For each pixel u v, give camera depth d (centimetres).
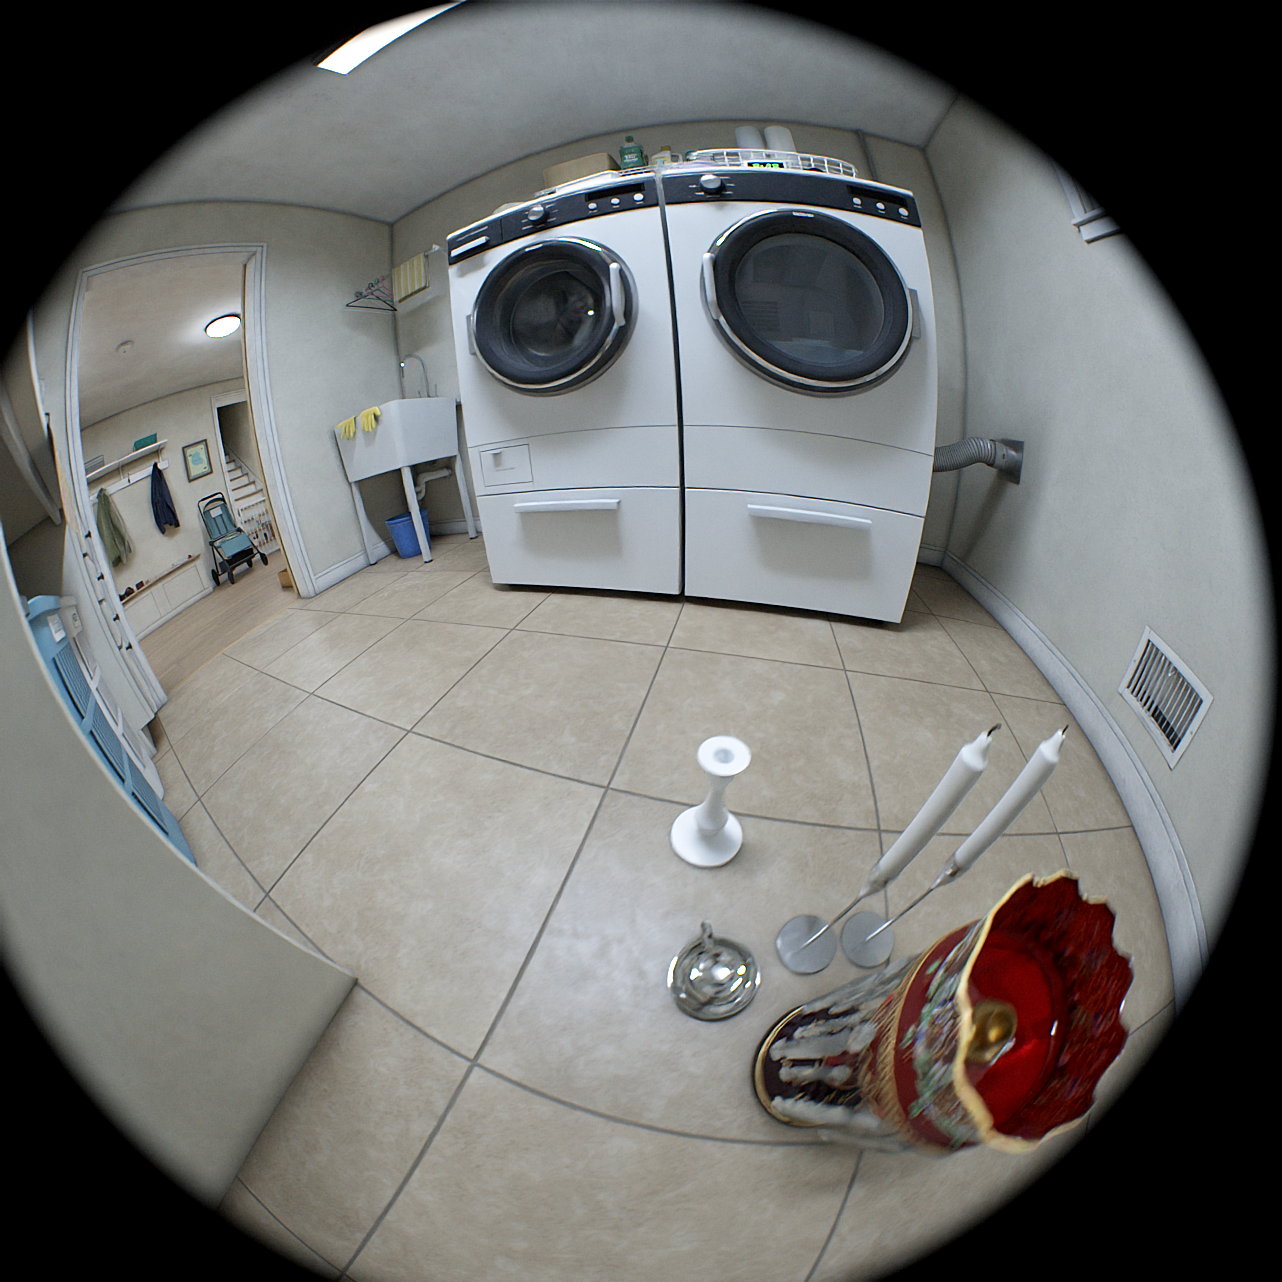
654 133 59.2
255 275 64.0
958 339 80.1
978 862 36.0
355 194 67.6
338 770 65.9
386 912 42.1
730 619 106.4
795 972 32.7
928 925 31.8
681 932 40.0
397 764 67.5
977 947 8.1
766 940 37.2
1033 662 73.4
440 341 163.4
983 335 64.1
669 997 33.0
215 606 206.6
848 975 30.4
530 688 85.9
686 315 68.9
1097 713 41.4
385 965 35.3
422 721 78.3
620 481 101.1
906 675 77.4
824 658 86.7
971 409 93.3
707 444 87.5
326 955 34.7
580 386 89.0
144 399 122.8
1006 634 88.4
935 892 35.3
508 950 39.0
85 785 8.2
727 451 86.7
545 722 76.0
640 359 79.5
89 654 36.3
